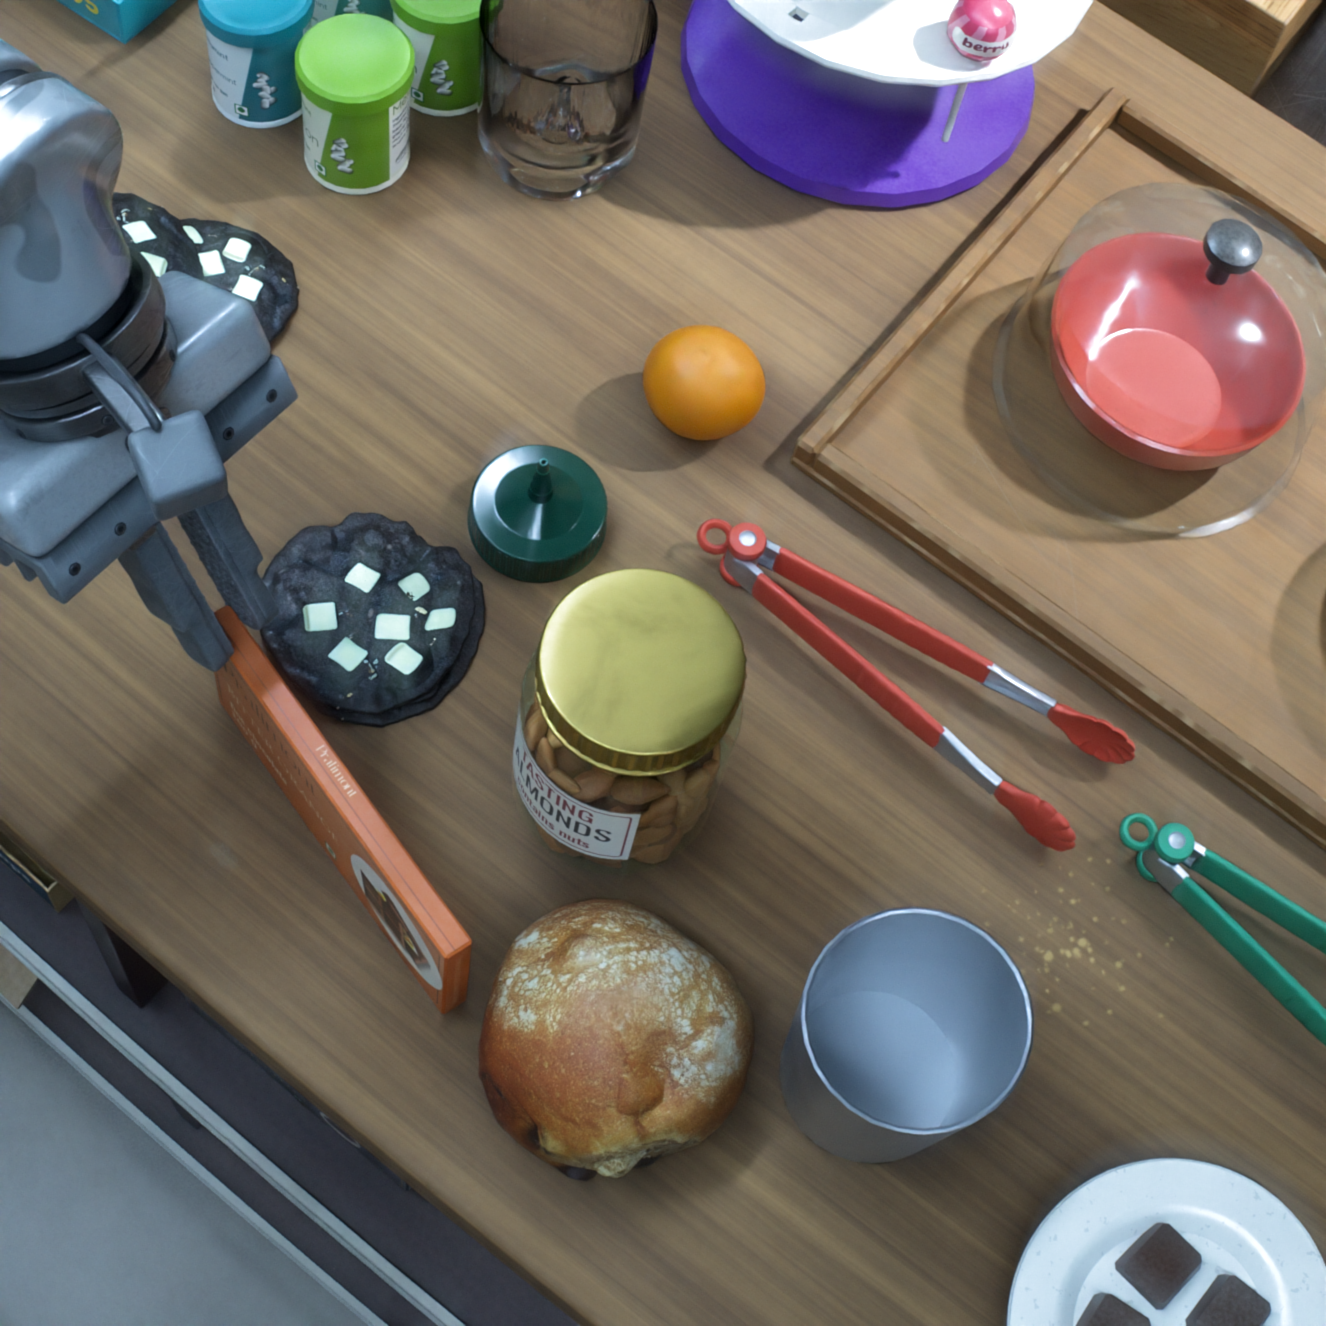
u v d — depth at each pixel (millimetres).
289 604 860
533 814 801
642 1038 728
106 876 812
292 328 939
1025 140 1004
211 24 936
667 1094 732
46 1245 1586
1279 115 1071
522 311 947
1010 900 817
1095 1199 746
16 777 831
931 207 982
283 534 888
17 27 1022
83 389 660
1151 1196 747
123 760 836
